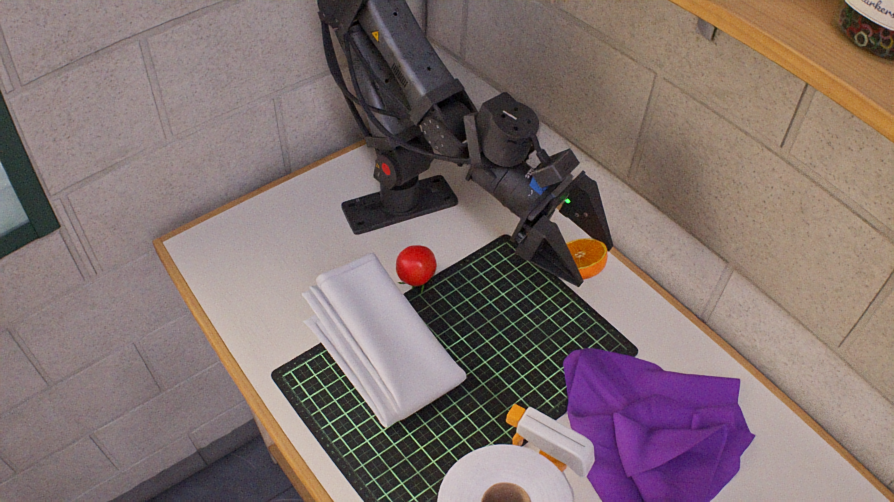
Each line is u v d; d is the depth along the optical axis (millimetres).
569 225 1146
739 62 757
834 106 675
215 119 1097
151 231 1144
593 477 826
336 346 931
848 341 796
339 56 1184
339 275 959
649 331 1001
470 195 1187
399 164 1031
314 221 1133
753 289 904
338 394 912
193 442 1617
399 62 891
